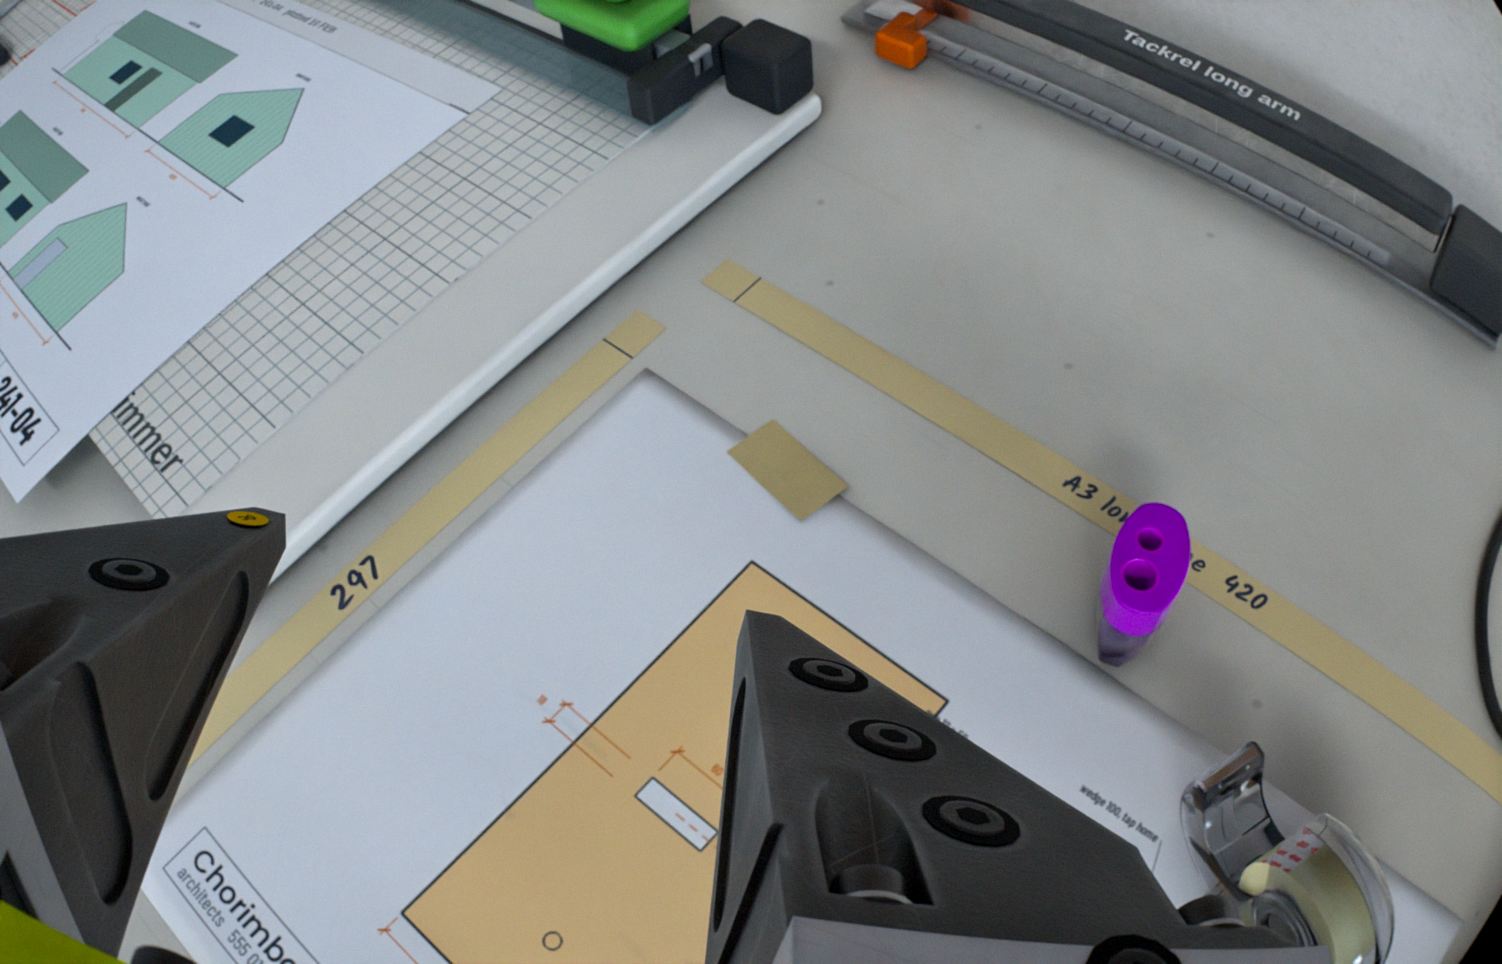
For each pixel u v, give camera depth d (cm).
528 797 38.7
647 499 45.3
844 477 45.1
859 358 48.4
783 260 52.1
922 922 7.3
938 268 51.0
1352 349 46.4
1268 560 41.1
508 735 40.1
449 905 36.5
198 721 11.0
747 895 9.0
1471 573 39.4
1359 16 48.1
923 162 55.2
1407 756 35.6
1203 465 43.8
